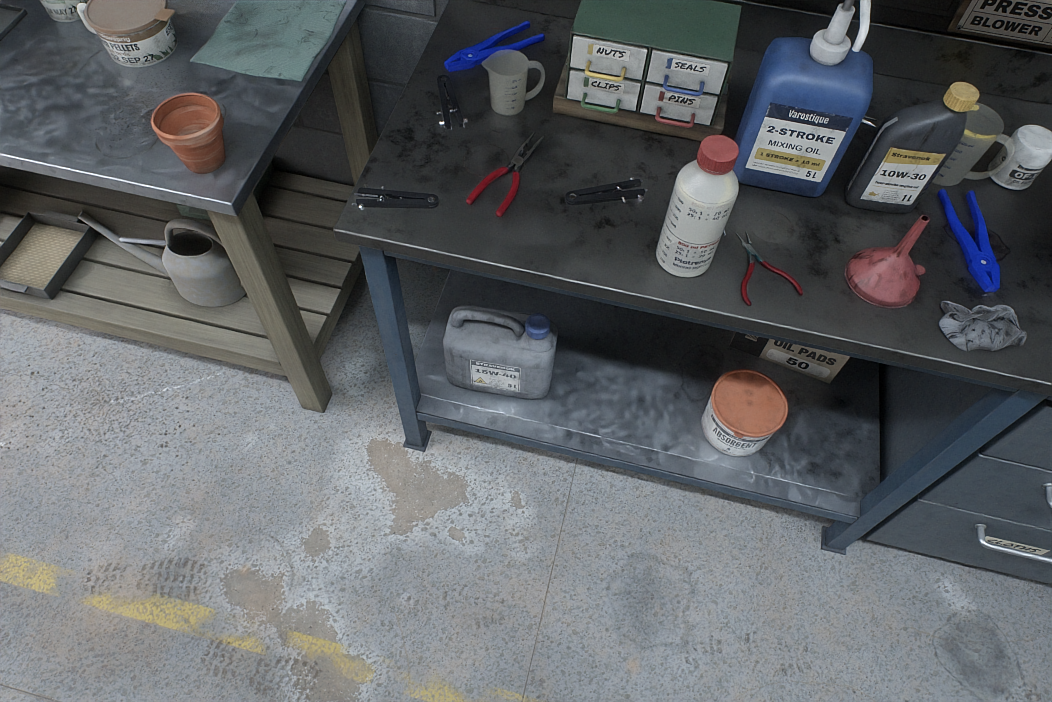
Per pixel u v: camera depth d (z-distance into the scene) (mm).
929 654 1733
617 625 1745
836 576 1822
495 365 1683
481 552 1826
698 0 1274
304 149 2084
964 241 1222
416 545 1830
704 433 1763
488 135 1337
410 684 1665
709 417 1708
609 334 1911
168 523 1840
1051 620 1782
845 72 1100
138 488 1885
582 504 1899
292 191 2124
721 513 1897
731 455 1738
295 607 1745
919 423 1627
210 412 2003
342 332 2150
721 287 1173
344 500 1885
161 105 1249
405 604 1756
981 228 1238
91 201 2067
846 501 1691
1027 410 1202
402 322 1492
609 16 1243
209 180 1300
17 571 1768
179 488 1889
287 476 1914
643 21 1239
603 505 1899
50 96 1399
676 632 1741
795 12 1399
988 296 1180
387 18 1657
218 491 1888
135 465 1917
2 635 1693
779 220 1251
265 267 1489
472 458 1956
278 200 2090
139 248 1839
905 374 1759
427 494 1900
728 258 1204
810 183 1246
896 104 1415
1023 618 1782
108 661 1671
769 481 1711
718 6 1267
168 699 1634
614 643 1724
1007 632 1764
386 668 1681
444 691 1660
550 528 1863
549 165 1302
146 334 1886
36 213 1980
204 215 1997
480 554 1823
